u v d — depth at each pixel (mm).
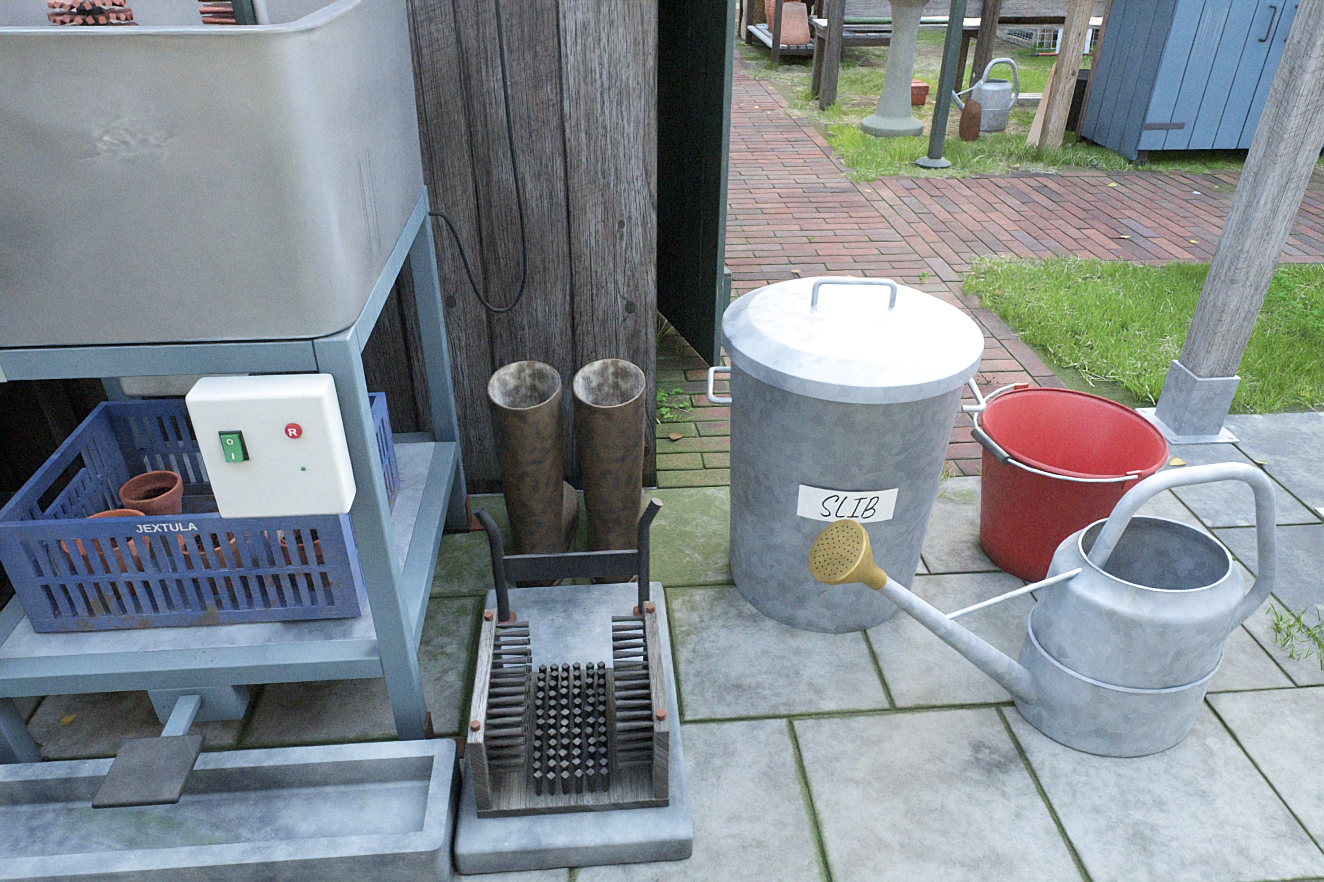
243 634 1134
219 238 815
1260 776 1193
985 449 1495
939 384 1170
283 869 998
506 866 1059
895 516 1299
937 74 5656
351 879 1017
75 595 1104
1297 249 2958
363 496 977
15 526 1044
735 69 5820
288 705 1286
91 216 795
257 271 834
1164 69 3554
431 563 1269
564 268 1508
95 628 1131
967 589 1506
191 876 992
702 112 1946
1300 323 2383
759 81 5446
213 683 1101
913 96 4851
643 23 1324
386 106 1059
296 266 835
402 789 1124
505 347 1576
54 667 1085
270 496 915
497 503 1710
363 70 948
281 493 914
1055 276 2727
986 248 2938
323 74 800
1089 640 1145
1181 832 1120
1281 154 1623
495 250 1484
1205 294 1830
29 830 1073
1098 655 1145
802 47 5840
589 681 1194
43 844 1058
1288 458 1858
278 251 826
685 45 1967
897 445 1221
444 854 1020
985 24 4584
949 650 1385
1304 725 1264
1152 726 1185
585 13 1310
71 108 746
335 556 1102
